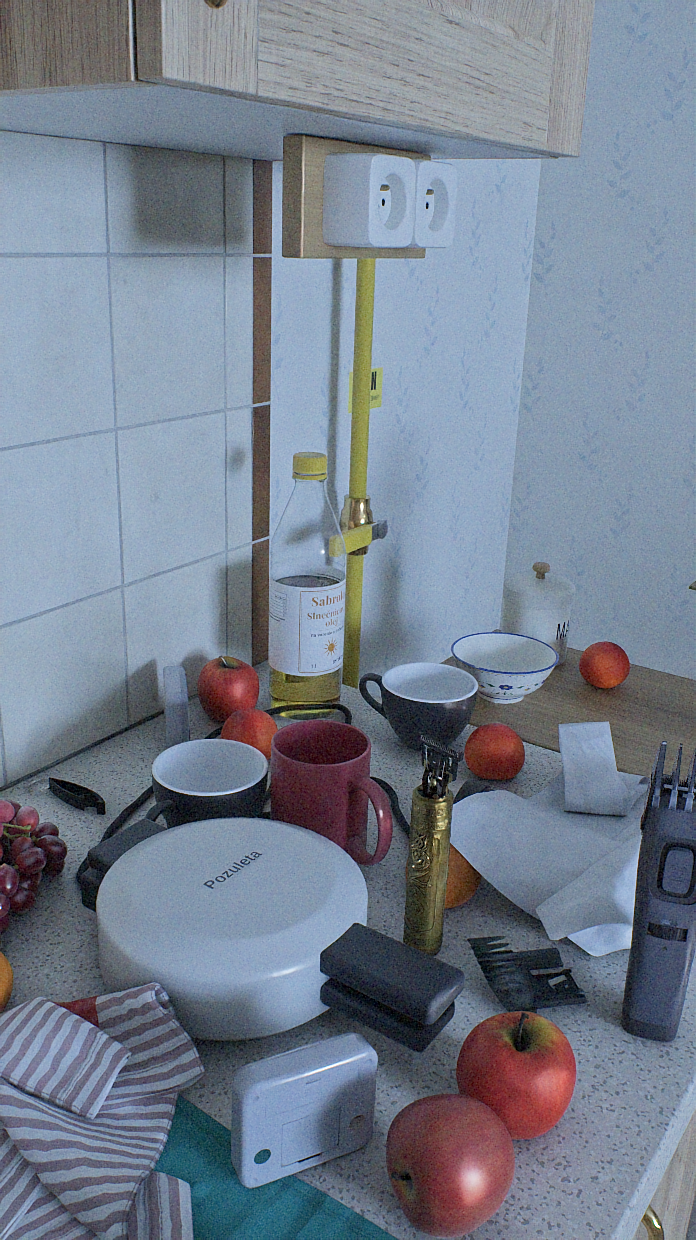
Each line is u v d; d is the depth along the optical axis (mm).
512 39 739
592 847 793
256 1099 534
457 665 1145
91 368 915
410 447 1417
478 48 705
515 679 1103
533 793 963
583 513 1656
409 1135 520
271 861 714
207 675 1063
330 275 1184
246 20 522
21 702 935
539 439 1665
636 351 1538
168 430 1012
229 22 512
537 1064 572
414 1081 630
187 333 1003
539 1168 573
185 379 1015
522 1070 569
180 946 635
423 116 669
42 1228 523
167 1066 616
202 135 780
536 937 764
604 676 1171
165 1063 617
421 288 1350
